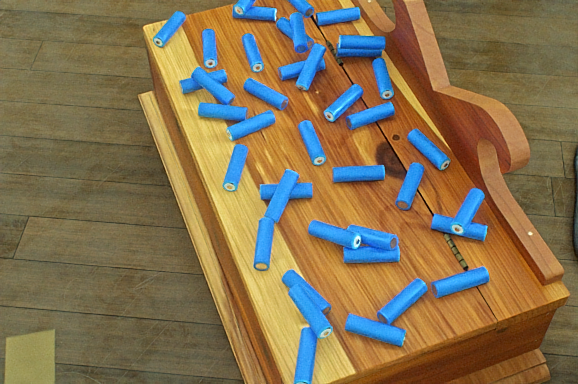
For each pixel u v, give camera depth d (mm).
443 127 809
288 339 676
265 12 920
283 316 690
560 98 1029
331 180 783
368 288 708
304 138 803
